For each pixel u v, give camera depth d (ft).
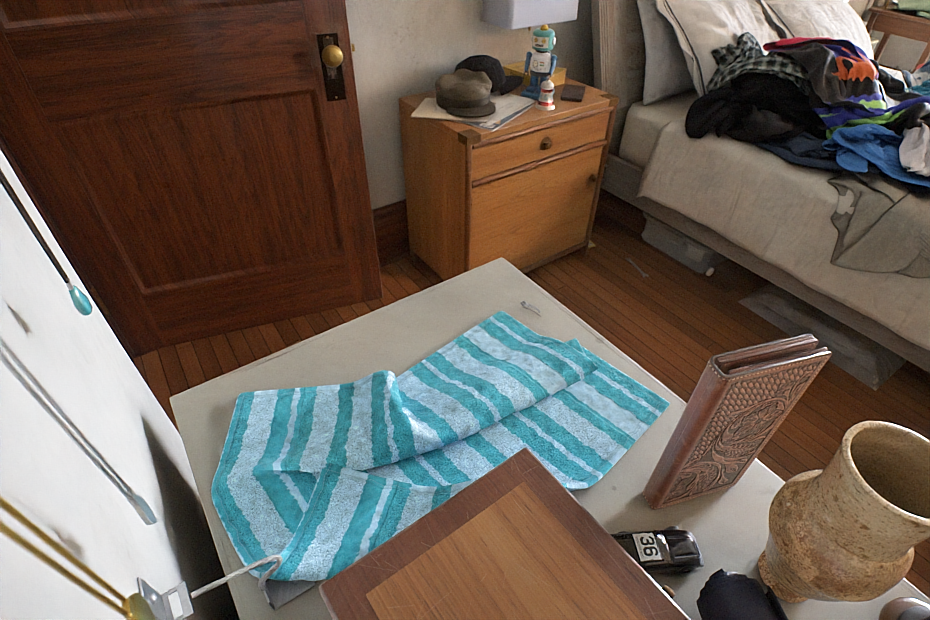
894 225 4.356
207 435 1.666
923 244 4.224
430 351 1.971
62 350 1.202
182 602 1.076
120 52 3.869
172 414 5.104
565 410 1.742
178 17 3.865
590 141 5.972
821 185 4.836
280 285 5.804
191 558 1.525
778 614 1.148
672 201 6.231
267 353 5.771
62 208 4.433
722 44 6.046
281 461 1.518
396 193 6.588
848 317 5.216
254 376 1.864
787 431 5.011
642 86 7.030
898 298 4.498
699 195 5.901
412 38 5.516
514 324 2.069
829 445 4.883
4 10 3.470
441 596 0.957
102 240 4.745
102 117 4.113
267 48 4.232
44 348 1.084
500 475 1.156
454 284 2.288
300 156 4.976
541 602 0.950
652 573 1.329
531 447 1.630
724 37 6.022
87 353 1.412
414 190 6.246
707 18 6.033
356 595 0.957
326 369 1.894
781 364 1.098
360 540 1.363
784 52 5.492
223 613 1.593
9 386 0.834
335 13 4.246
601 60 6.404
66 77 3.838
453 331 2.057
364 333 2.043
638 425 1.697
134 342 5.581
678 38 6.031
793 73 5.175
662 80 6.597
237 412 1.721
